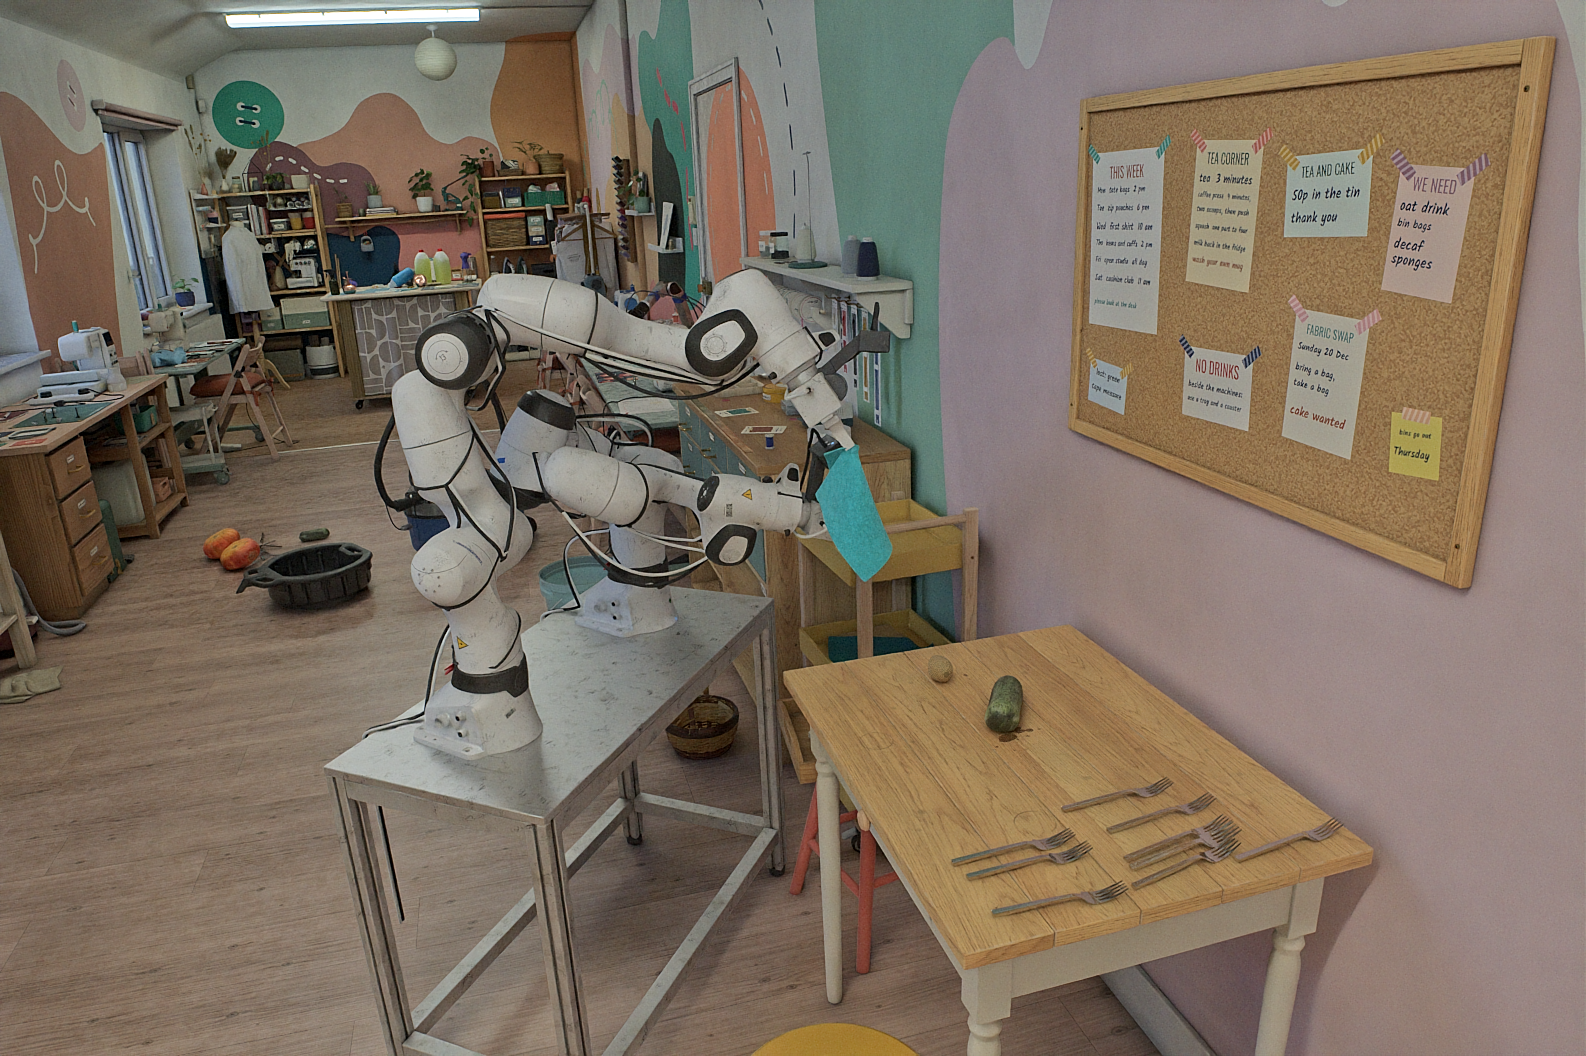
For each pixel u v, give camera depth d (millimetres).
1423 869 1321
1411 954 1355
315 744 3249
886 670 1938
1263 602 1566
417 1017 1955
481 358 1541
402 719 1853
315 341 9922
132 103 7451
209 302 8981
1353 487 1349
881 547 1686
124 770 3132
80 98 6432
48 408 4855
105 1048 2071
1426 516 1241
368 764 1723
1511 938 1200
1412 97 1180
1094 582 2036
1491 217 1105
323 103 9553
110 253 6696
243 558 4793
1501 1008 1222
